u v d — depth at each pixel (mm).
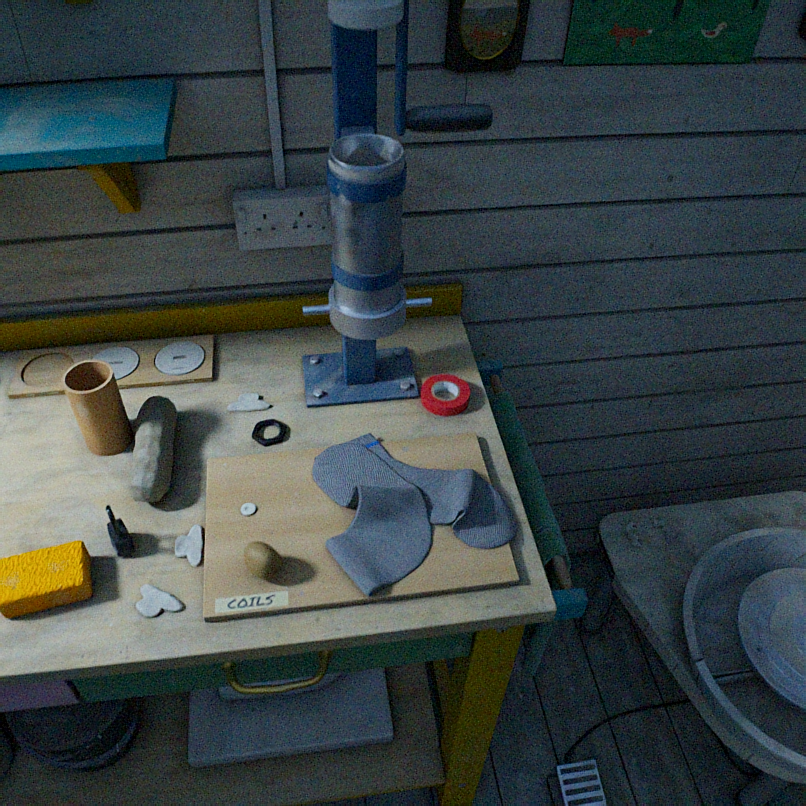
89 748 1331
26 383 1208
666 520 1643
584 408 1628
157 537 1011
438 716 1728
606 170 1221
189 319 1282
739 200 1301
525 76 1090
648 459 1793
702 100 1156
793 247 1394
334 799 1471
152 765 1443
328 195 1143
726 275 1419
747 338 1550
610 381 1580
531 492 1164
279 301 1286
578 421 1656
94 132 896
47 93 977
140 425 1089
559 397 1591
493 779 1629
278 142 1096
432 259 1296
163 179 1119
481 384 1237
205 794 1408
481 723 1259
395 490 1020
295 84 1050
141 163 1098
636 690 1779
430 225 1247
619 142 1188
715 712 1316
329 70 1046
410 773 1446
